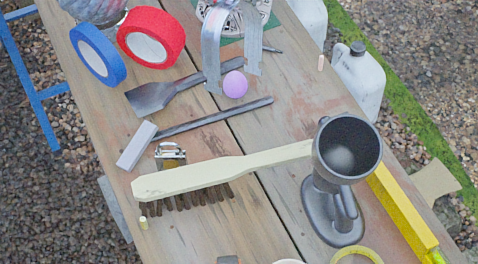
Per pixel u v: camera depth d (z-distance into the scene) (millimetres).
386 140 2039
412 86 2154
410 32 2276
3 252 1863
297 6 2030
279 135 1187
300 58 1280
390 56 2221
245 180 1140
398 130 2058
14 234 1891
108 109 1224
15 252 1865
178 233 1090
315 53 1285
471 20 2301
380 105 2110
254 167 1080
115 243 1873
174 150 1114
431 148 2028
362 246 1056
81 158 2024
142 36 1274
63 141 2057
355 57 1887
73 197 1955
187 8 1354
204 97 1234
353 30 2284
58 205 1938
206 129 1197
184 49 1297
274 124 1200
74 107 2125
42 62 2233
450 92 2139
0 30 1758
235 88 1197
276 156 1086
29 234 1893
